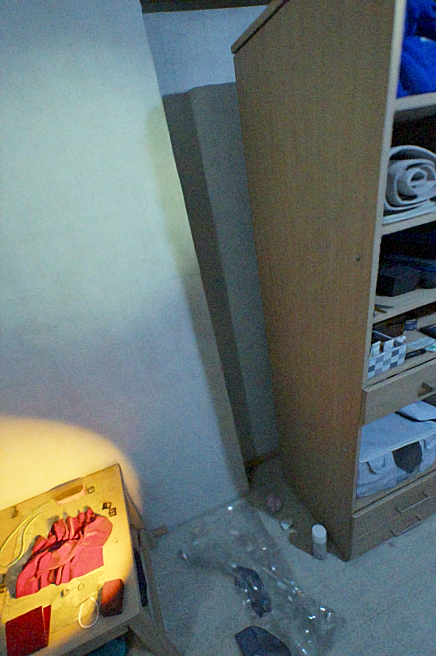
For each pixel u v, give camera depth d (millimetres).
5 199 840
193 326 1232
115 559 1029
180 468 1577
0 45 714
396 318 1024
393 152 648
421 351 944
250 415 1836
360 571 1443
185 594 1483
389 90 528
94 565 1021
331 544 1562
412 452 1434
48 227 905
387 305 828
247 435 1908
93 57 779
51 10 718
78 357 1117
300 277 971
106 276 1026
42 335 1037
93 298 1043
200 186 1163
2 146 791
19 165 819
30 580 1009
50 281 972
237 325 1511
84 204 912
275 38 715
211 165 1144
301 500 1786
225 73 1033
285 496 1832
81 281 1005
